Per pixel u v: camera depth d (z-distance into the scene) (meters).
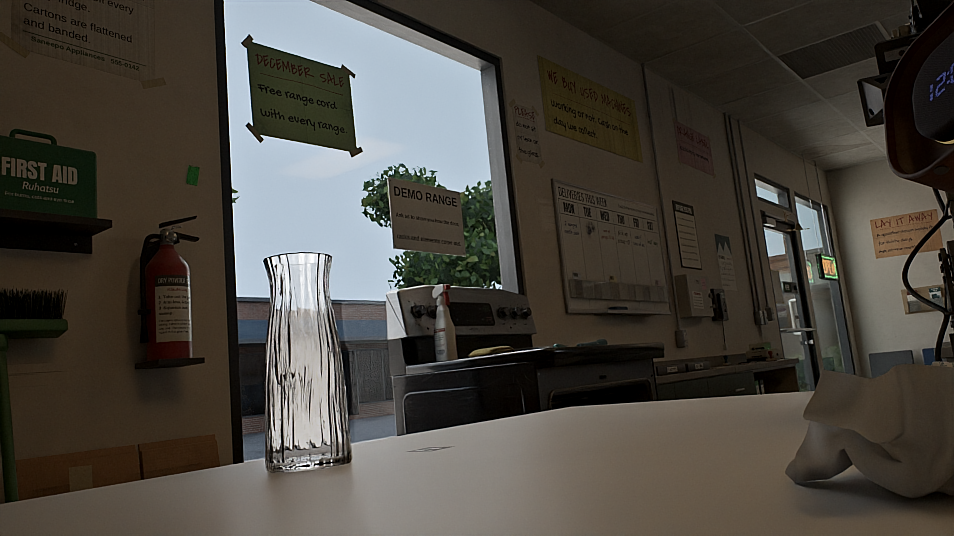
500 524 0.339
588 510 0.352
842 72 5.205
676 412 0.957
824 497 0.328
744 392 4.206
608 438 0.698
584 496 0.392
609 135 4.192
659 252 4.418
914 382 0.303
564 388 2.215
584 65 4.116
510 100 3.468
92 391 1.797
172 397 1.949
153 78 2.067
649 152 4.590
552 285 3.469
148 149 2.020
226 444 2.045
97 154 1.908
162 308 1.859
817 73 5.182
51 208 1.706
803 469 0.363
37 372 1.710
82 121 1.893
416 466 0.619
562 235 3.593
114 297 1.878
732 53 4.691
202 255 2.090
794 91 5.494
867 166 7.895
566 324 3.503
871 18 4.379
